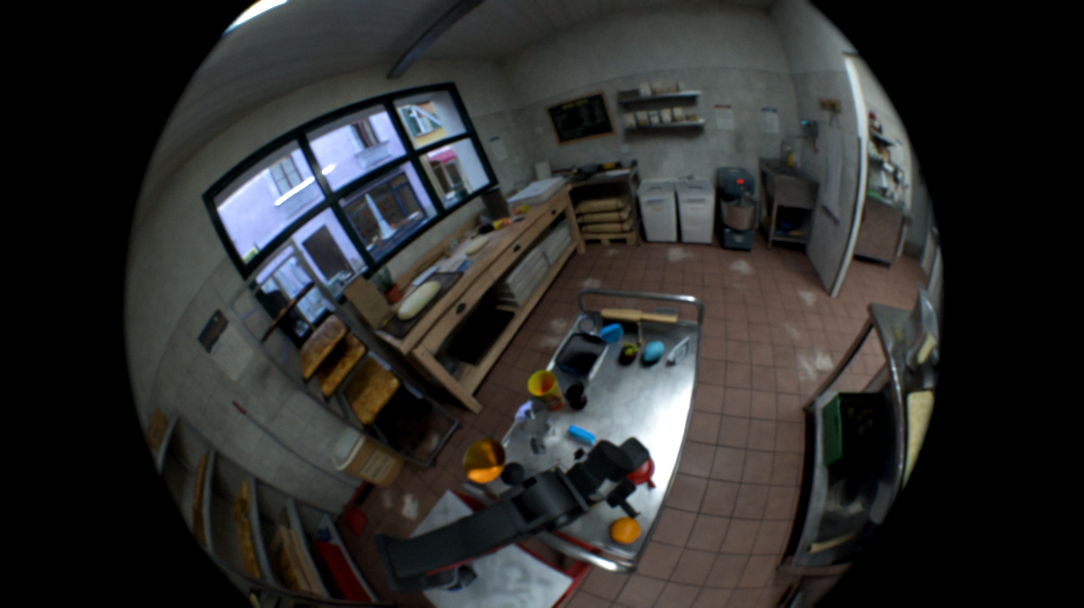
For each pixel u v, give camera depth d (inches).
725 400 44.62
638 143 93.11
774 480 24.35
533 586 12.12
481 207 96.40
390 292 62.36
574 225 109.13
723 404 44.23
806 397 31.45
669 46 49.61
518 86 95.06
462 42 53.83
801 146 43.11
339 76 34.92
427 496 50.60
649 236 103.53
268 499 25.14
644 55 58.60
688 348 25.77
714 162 78.65
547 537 13.59
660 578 21.21
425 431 69.30
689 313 68.80
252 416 29.76
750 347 50.48
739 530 21.17
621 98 74.38
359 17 16.22
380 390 48.02
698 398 48.64
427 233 77.78
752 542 17.21
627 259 102.51
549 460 23.04
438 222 80.76
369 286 54.19
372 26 22.37
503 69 89.20
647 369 27.24
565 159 118.43
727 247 83.71
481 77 80.52
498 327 82.77
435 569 5.87
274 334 38.62
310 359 34.87
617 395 26.30
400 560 5.89
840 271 35.07
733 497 27.54
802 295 50.15
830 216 36.65
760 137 56.11
